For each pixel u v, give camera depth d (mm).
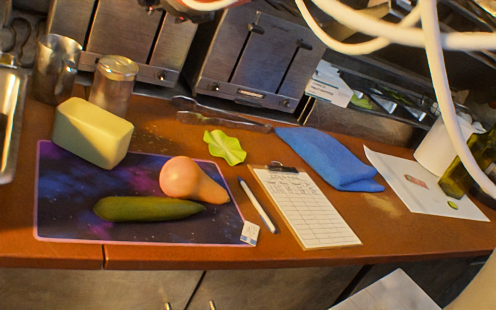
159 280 613
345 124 1192
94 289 574
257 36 950
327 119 1154
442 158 1230
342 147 1040
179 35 881
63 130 623
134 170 671
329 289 830
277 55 1000
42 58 683
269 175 827
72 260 482
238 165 822
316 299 836
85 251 497
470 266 1084
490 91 1692
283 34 970
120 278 580
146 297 628
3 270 492
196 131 867
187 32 883
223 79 988
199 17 697
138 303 630
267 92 1056
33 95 718
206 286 664
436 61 170
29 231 483
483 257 1120
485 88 1714
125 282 589
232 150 855
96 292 580
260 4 1001
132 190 628
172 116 880
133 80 727
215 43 923
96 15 790
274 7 1101
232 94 1021
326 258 688
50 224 505
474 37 166
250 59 981
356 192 934
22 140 615
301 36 991
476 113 1800
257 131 988
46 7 1068
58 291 550
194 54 999
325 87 1094
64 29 782
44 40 717
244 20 913
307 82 1083
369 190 954
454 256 908
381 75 1612
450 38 166
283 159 922
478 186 1360
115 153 628
